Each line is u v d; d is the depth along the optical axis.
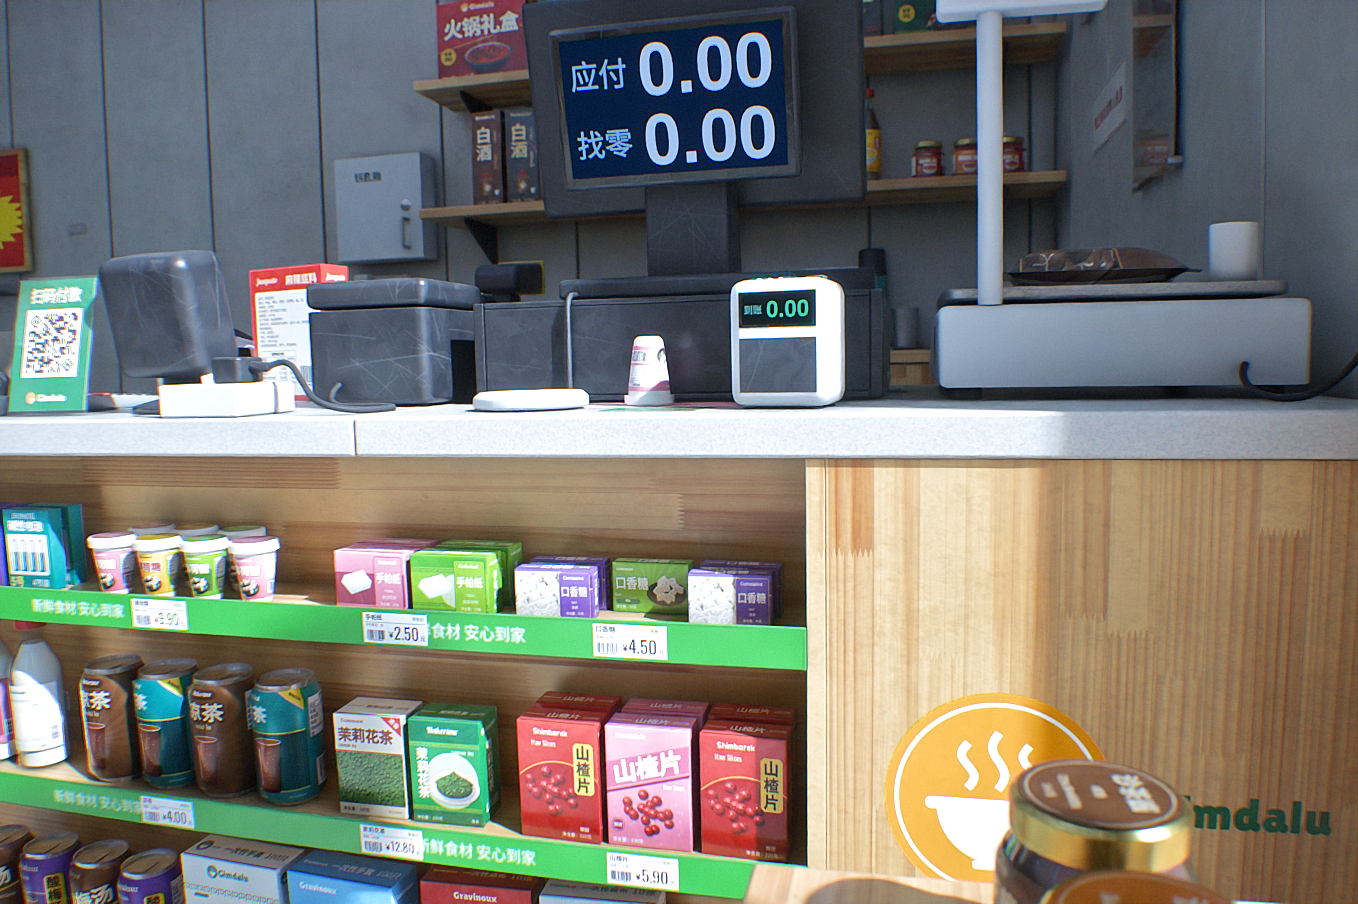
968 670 0.710
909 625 0.717
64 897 0.995
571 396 0.822
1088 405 0.735
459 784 0.853
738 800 0.787
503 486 0.906
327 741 0.983
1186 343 0.793
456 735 0.849
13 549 0.950
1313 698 0.656
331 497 0.951
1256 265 0.824
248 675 0.926
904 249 2.493
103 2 2.982
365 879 0.893
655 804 0.806
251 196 2.923
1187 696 0.676
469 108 2.552
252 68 2.879
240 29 2.875
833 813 0.746
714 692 0.879
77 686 1.055
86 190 3.067
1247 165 1.039
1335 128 0.815
